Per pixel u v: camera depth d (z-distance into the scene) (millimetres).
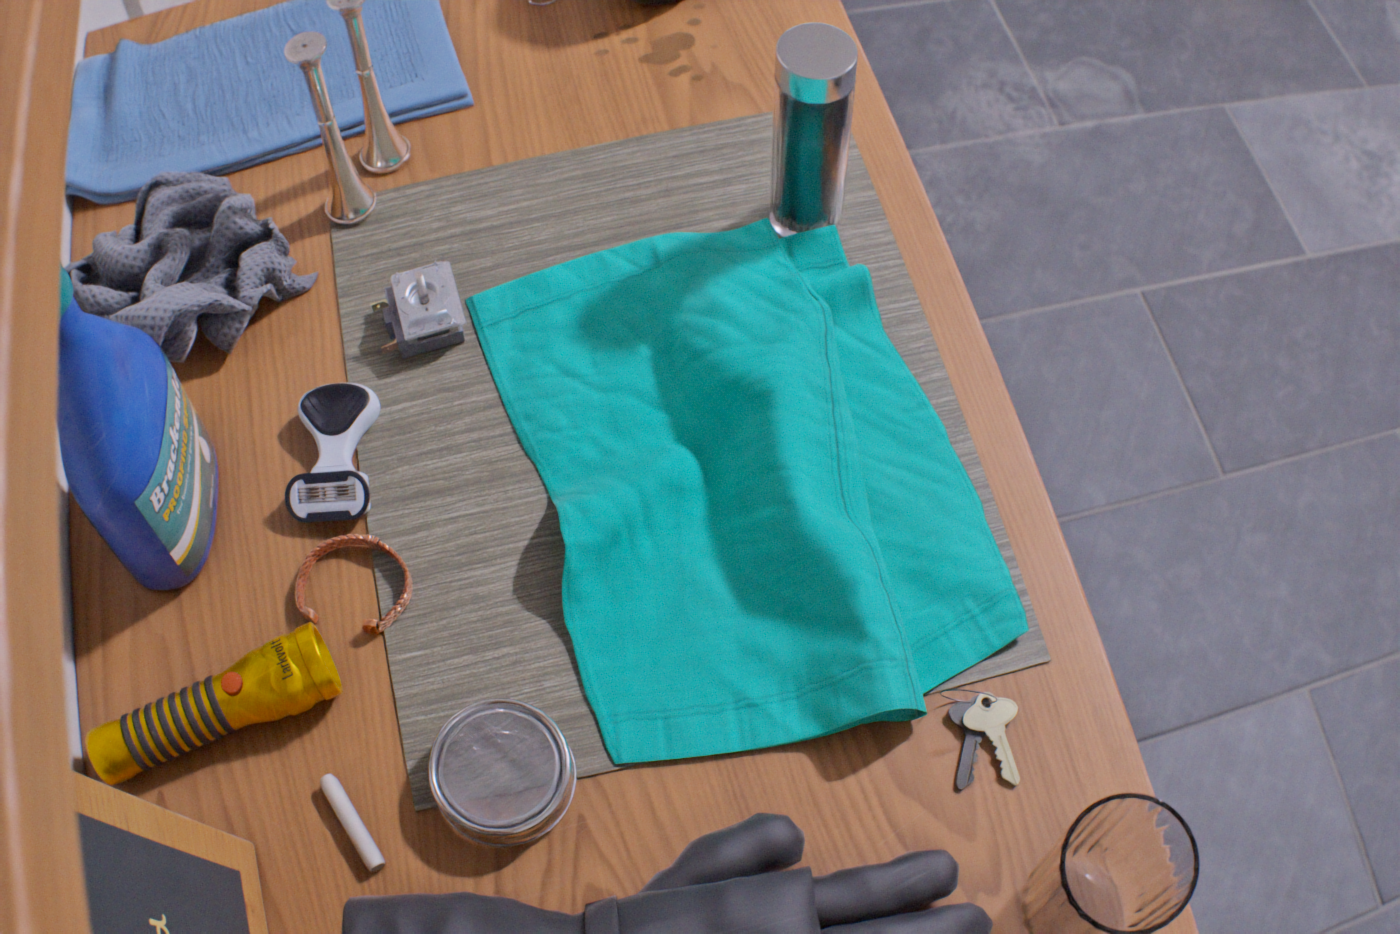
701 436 806
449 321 824
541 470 800
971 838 699
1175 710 1662
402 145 908
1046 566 771
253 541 784
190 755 723
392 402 824
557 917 644
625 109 932
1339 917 1522
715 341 797
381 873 693
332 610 764
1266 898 1541
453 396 826
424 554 778
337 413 805
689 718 729
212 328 821
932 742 724
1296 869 1556
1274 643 1700
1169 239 2004
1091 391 1880
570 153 912
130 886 573
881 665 707
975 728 721
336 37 962
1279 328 1928
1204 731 1648
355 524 789
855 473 777
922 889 657
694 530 780
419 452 808
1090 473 1821
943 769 717
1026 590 763
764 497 756
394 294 836
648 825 706
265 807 710
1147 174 2063
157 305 786
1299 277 1972
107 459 664
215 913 631
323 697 718
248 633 757
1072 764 716
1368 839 1568
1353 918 1521
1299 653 1692
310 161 917
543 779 716
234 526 789
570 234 880
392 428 816
